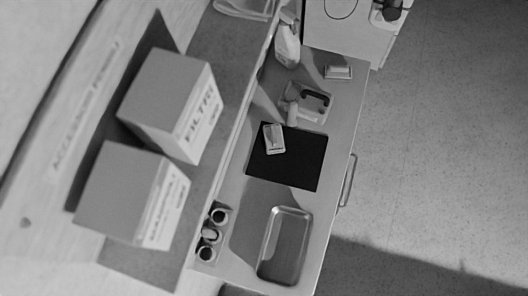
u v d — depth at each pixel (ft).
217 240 3.397
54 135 1.145
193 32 2.022
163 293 2.963
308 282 3.374
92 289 1.751
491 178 6.574
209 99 1.629
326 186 3.678
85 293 1.690
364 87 4.031
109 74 1.357
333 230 6.454
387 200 6.573
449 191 6.549
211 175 1.743
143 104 1.412
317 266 3.419
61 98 1.130
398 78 7.409
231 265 3.470
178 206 1.629
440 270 6.083
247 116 3.991
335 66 3.955
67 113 1.181
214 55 1.972
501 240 6.171
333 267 6.236
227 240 3.554
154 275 1.598
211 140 1.803
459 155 6.771
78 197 1.371
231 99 1.874
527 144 6.753
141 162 1.330
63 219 1.306
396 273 6.125
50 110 1.095
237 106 1.858
